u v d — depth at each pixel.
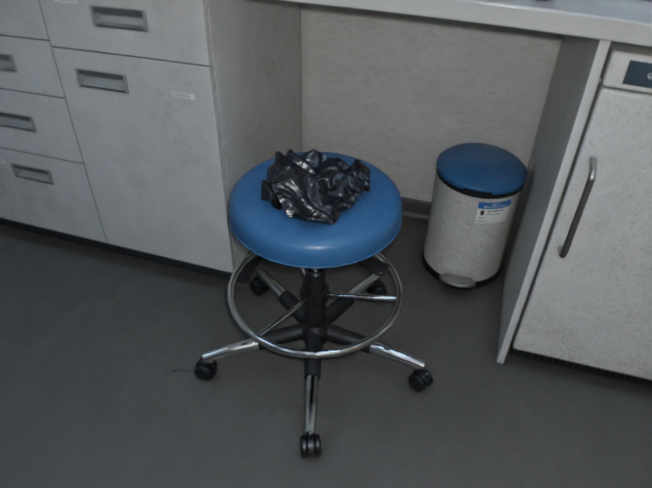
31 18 1.229
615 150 0.998
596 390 1.377
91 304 1.580
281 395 1.353
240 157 1.424
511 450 1.245
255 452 1.232
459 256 1.595
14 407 1.303
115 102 1.304
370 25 1.590
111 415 1.296
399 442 1.259
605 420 1.308
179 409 1.315
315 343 1.334
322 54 1.689
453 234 1.562
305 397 1.243
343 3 0.964
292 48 1.622
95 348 1.454
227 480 1.179
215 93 1.221
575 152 1.080
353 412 1.319
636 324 1.217
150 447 1.234
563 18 0.871
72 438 1.245
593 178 0.996
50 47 1.264
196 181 1.379
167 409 1.314
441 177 1.514
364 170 1.125
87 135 1.397
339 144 1.865
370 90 1.713
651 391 1.374
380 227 1.049
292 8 1.554
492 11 0.898
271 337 1.356
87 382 1.368
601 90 0.946
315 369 1.283
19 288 1.624
